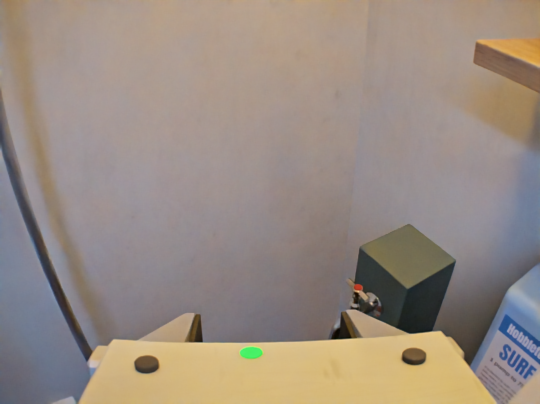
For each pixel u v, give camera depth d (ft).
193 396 0.282
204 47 2.270
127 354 0.329
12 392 2.588
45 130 1.985
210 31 2.238
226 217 2.957
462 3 2.083
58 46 1.816
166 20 2.070
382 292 2.763
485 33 2.034
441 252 2.793
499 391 1.841
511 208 2.251
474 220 2.521
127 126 2.252
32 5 1.629
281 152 2.939
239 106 2.586
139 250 2.691
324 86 2.855
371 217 3.421
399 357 0.335
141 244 2.678
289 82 2.691
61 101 1.966
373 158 3.187
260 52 2.473
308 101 2.847
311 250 3.617
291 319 3.961
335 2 2.558
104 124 2.169
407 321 2.774
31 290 2.353
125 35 1.990
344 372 0.317
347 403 0.278
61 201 2.226
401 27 2.532
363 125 3.167
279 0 2.356
